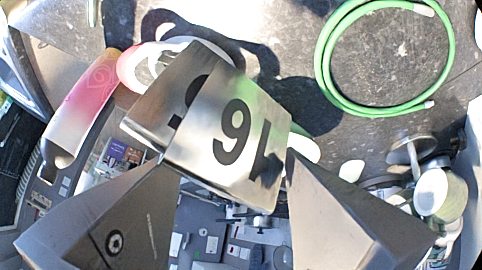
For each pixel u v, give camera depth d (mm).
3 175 559
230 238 1388
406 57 143
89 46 211
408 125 240
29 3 107
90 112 172
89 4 137
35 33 167
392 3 96
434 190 169
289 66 211
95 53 225
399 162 334
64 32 180
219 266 1114
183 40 181
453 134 208
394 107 212
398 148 285
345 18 133
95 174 4185
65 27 172
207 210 1398
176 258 1094
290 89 244
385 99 211
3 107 408
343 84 213
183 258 1122
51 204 1076
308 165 68
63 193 1203
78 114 155
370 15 124
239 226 1241
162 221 65
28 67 284
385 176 444
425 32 104
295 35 172
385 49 148
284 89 247
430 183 186
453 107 159
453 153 255
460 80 115
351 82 206
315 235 53
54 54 414
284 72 221
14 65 241
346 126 288
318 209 54
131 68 180
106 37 198
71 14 154
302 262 59
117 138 3113
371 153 351
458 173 261
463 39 71
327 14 141
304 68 208
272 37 181
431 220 154
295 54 194
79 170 1463
